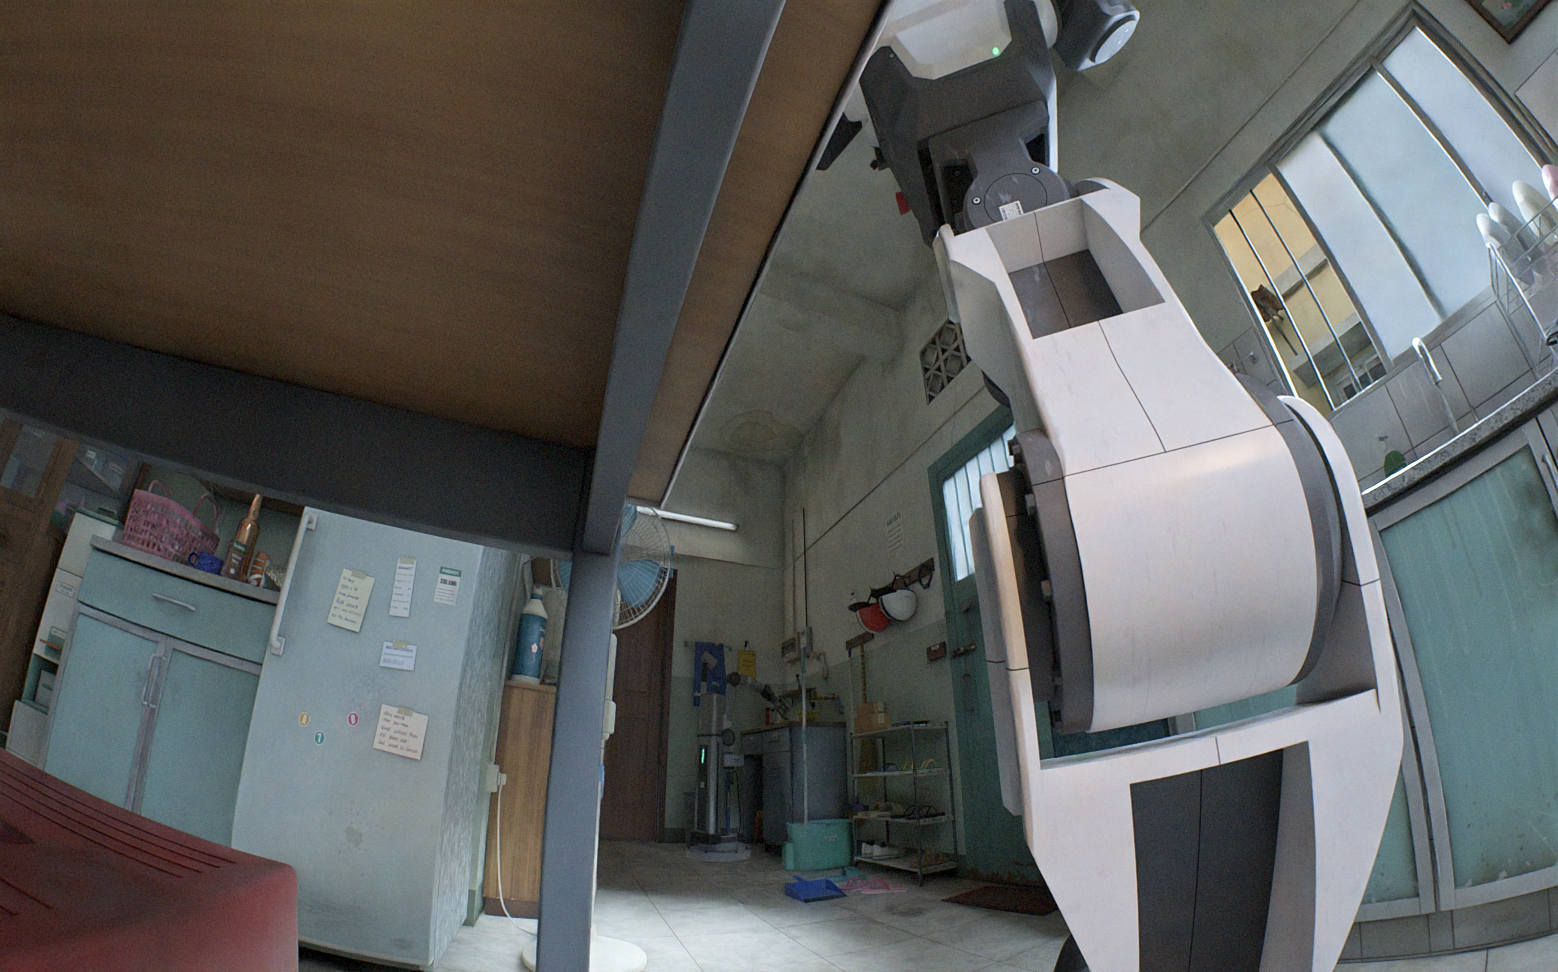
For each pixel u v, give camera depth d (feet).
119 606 2.929
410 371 0.972
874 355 12.780
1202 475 0.596
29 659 2.447
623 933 5.191
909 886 7.559
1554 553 1.214
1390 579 2.236
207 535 4.124
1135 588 0.607
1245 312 4.887
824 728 11.974
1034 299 1.227
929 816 8.178
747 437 17.574
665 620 15.572
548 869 0.839
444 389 1.026
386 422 1.044
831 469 15.280
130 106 0.415
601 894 6.870
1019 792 0.694
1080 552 0.646
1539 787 1.047
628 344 0.583
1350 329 7.878
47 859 0.254
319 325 0.841
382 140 0.574
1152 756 0.587
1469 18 2.046
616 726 13.806
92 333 0.742
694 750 14.126
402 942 2.897
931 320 11.445
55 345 0.681
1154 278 0.864
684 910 6.401
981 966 3.959
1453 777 1.584
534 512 1.116
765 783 12.396
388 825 3.197
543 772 5.958
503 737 5.925
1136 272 0.936
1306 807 0.480
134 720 2.719
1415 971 1.359
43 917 0.176
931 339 11.411
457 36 0.486
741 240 0.755
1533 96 1.596
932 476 10.611
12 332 0.610
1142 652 0.608
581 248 0.757
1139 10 6.390
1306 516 0.512
